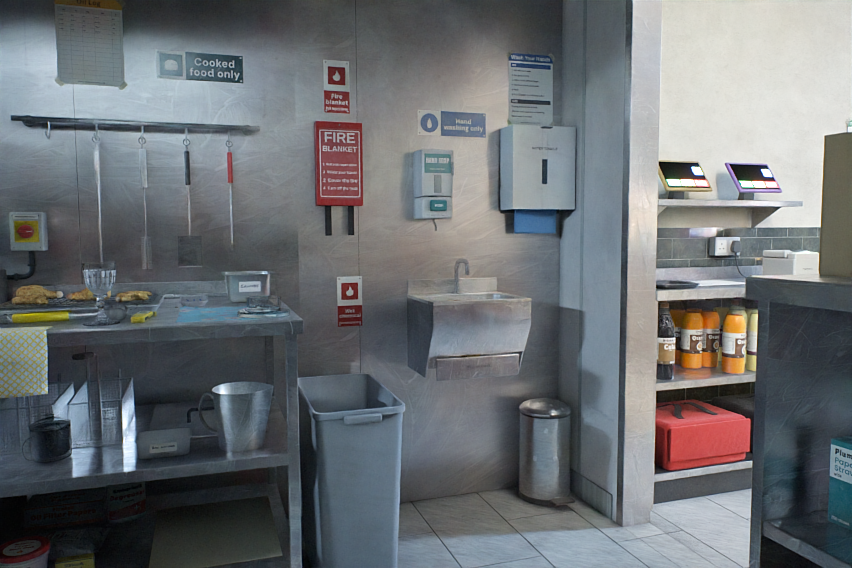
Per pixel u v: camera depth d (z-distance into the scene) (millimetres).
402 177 2687
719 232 3211
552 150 2748
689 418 2817
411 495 2803
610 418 2609
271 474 2528
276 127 2515
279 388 2593
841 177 1250
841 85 3386
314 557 2135
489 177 2808
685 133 3106
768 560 1310
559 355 2972
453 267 2786
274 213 2537
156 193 2399
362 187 2591
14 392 1606
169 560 1940
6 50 2219
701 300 3208
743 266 3254
